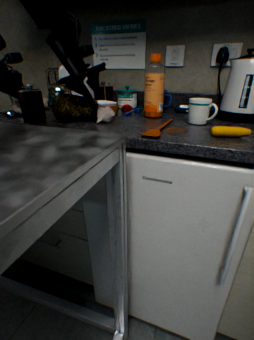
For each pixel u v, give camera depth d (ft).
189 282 2.312
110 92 3.229
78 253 2.993
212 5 2.769
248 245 1.972
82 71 1.872
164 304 2.637
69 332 2.957
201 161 1.718
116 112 2.960
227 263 1.842
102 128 2.078
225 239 1.910
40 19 1.547
